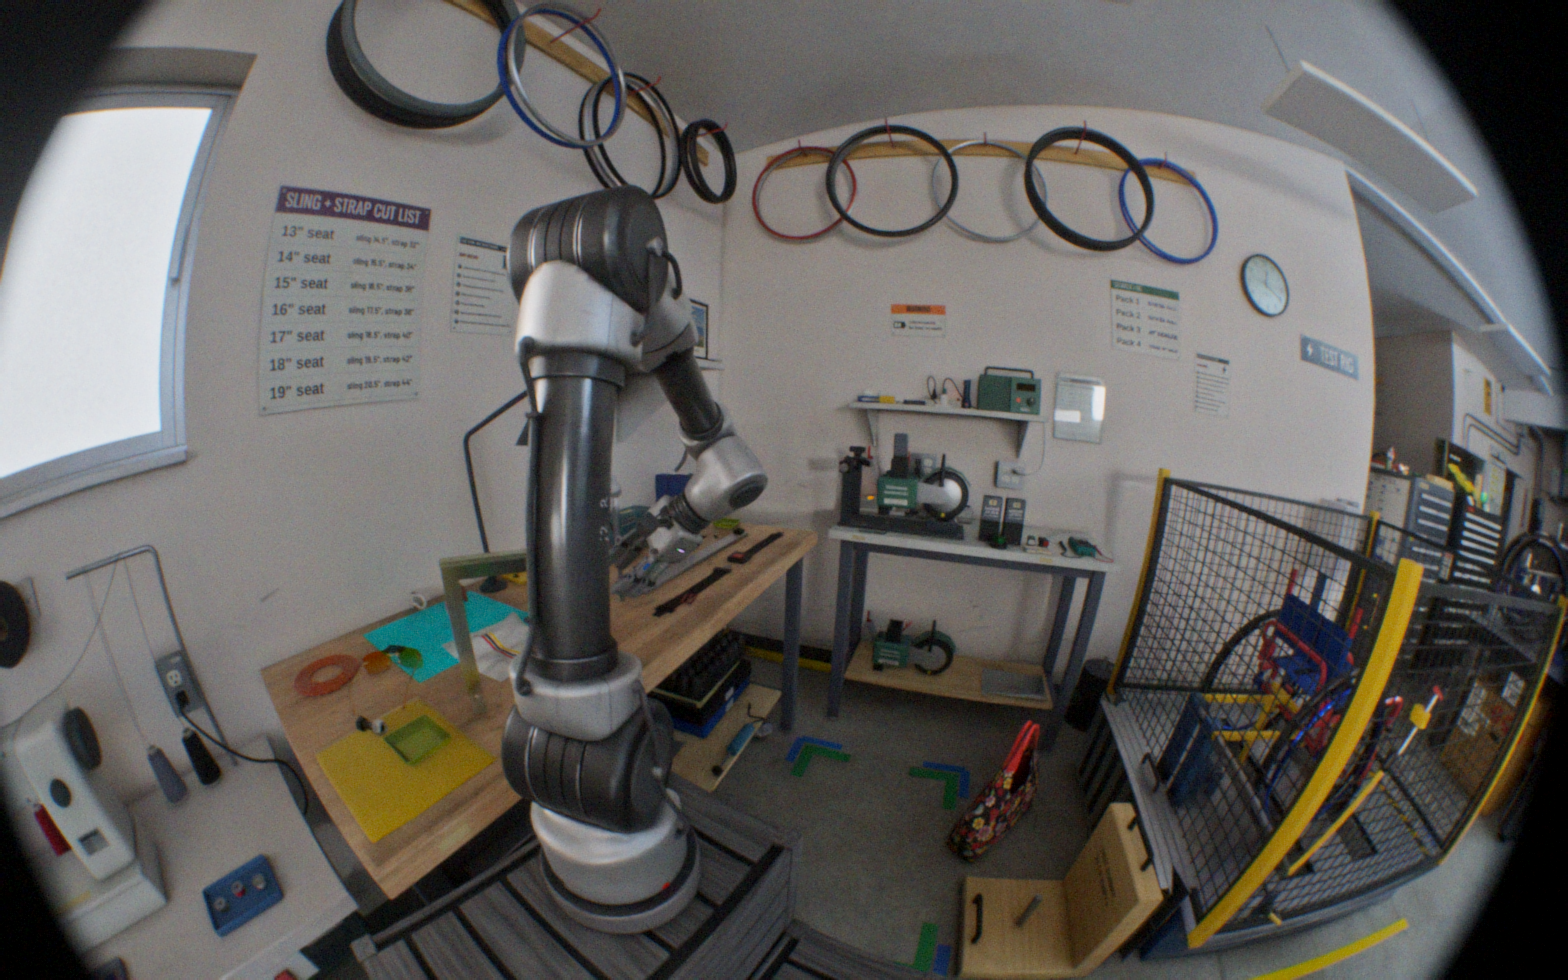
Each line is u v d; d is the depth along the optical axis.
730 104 1.511
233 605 0.490
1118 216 1.360
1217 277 1.216
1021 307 1.671
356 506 0.777
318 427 0.662
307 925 0.234
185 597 0.382
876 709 2.034
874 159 1.726
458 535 1.064
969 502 1.963
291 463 0.612
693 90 1.378
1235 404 1.325
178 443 0.395
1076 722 1.759
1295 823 0.342
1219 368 1.327
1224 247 1.151
